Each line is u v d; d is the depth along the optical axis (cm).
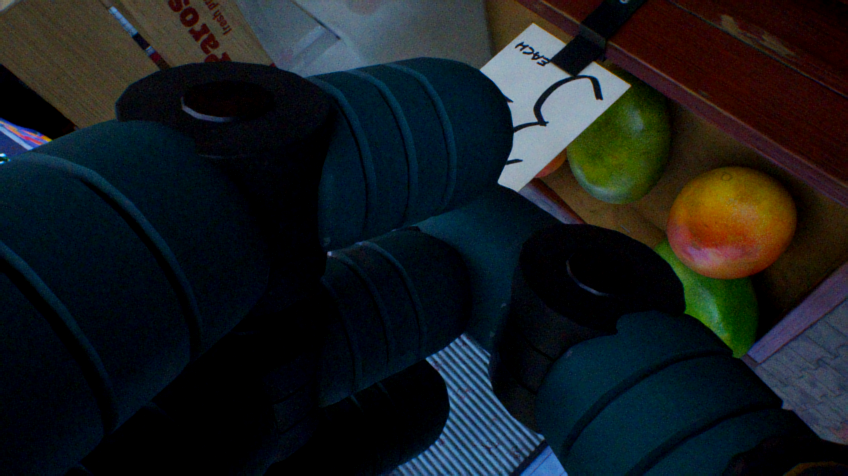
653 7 39.8
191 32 71.8
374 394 13.4
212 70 8.2
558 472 445.9
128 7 65.1
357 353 10.4
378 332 10.6
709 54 37.5
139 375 5.8
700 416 8.8
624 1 40.1
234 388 8.8
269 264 7.3
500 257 11.8
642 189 50.3
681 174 53.2
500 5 56.5
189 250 6.1
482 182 9.6
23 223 5.3
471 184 9.4
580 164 50.4
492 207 12.6
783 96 35.4
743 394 9.2
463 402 476.9
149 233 5.9
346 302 10.4
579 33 40.9
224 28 74.4
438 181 8.9
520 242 11.9
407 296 11.0
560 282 10.9
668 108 48.0
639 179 48.9
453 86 9.0
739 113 35.5
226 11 73.2
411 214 9.0
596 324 10.1
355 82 8.5
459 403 477.4
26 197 5.5
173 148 6.5
